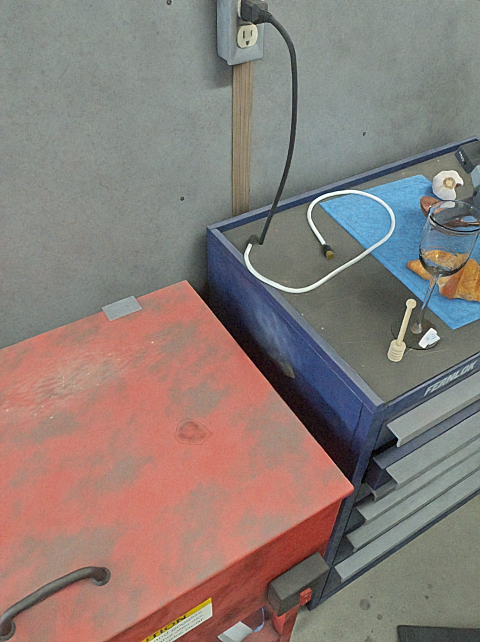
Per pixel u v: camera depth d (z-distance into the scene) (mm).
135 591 619
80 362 858
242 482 715
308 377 841
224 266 970
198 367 853
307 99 953
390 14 932
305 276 901
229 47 768
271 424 779
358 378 732
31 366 852
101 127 787
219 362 860
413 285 881
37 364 855
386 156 1161
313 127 1001
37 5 650
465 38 1064
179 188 928
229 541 660
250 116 908
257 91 888
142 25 728
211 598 701
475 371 825
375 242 961
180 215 966
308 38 876
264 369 985
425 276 876
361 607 1424
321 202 1057
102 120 781
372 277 901
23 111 717
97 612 604
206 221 1008
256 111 912
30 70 690
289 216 1023
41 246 858
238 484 713
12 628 588
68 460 736
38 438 760
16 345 883
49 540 660
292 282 891
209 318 929
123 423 779
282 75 894
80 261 915
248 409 797
